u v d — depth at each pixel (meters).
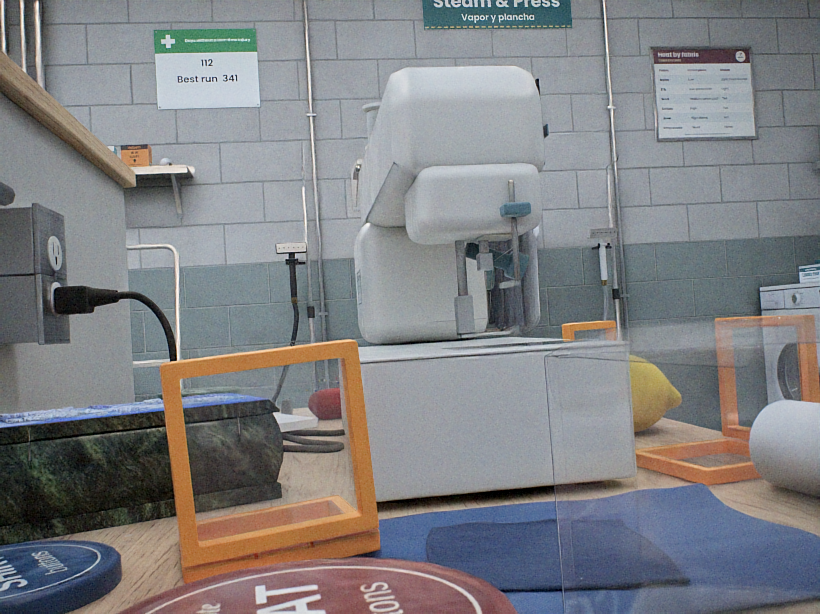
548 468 0.481
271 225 3.893
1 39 3.695
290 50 3.934
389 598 0.198
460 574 0.212
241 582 0.218
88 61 3.800
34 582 0.334
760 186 4.257
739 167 4.243
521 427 0.480
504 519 0.429
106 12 3.817
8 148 0.698
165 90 3.839
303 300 3.901
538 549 0.366
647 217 4.162
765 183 4.261
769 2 4.301
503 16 4.085
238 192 3.876
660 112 4.186
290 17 3.939
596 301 4.108
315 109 3.941
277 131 3.912
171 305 3.814
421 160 0.506
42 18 3.779
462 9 4.056
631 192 4.154
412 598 0.197
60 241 0.675
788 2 4.317
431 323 0.748
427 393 0.473
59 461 0.457
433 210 0.502
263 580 0.219
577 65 4.137
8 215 0.620
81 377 0.880
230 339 3.851
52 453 0.455
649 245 4.159
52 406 0.776
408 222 0.552
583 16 4.151
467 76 0.523
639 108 4.177
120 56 3.820
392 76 0.528
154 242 3.813
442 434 0.473
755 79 4.274
